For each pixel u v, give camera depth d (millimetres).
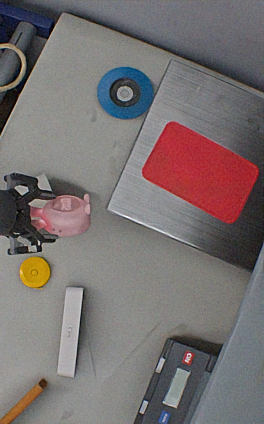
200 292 1224
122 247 1237
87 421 1188
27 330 1213
